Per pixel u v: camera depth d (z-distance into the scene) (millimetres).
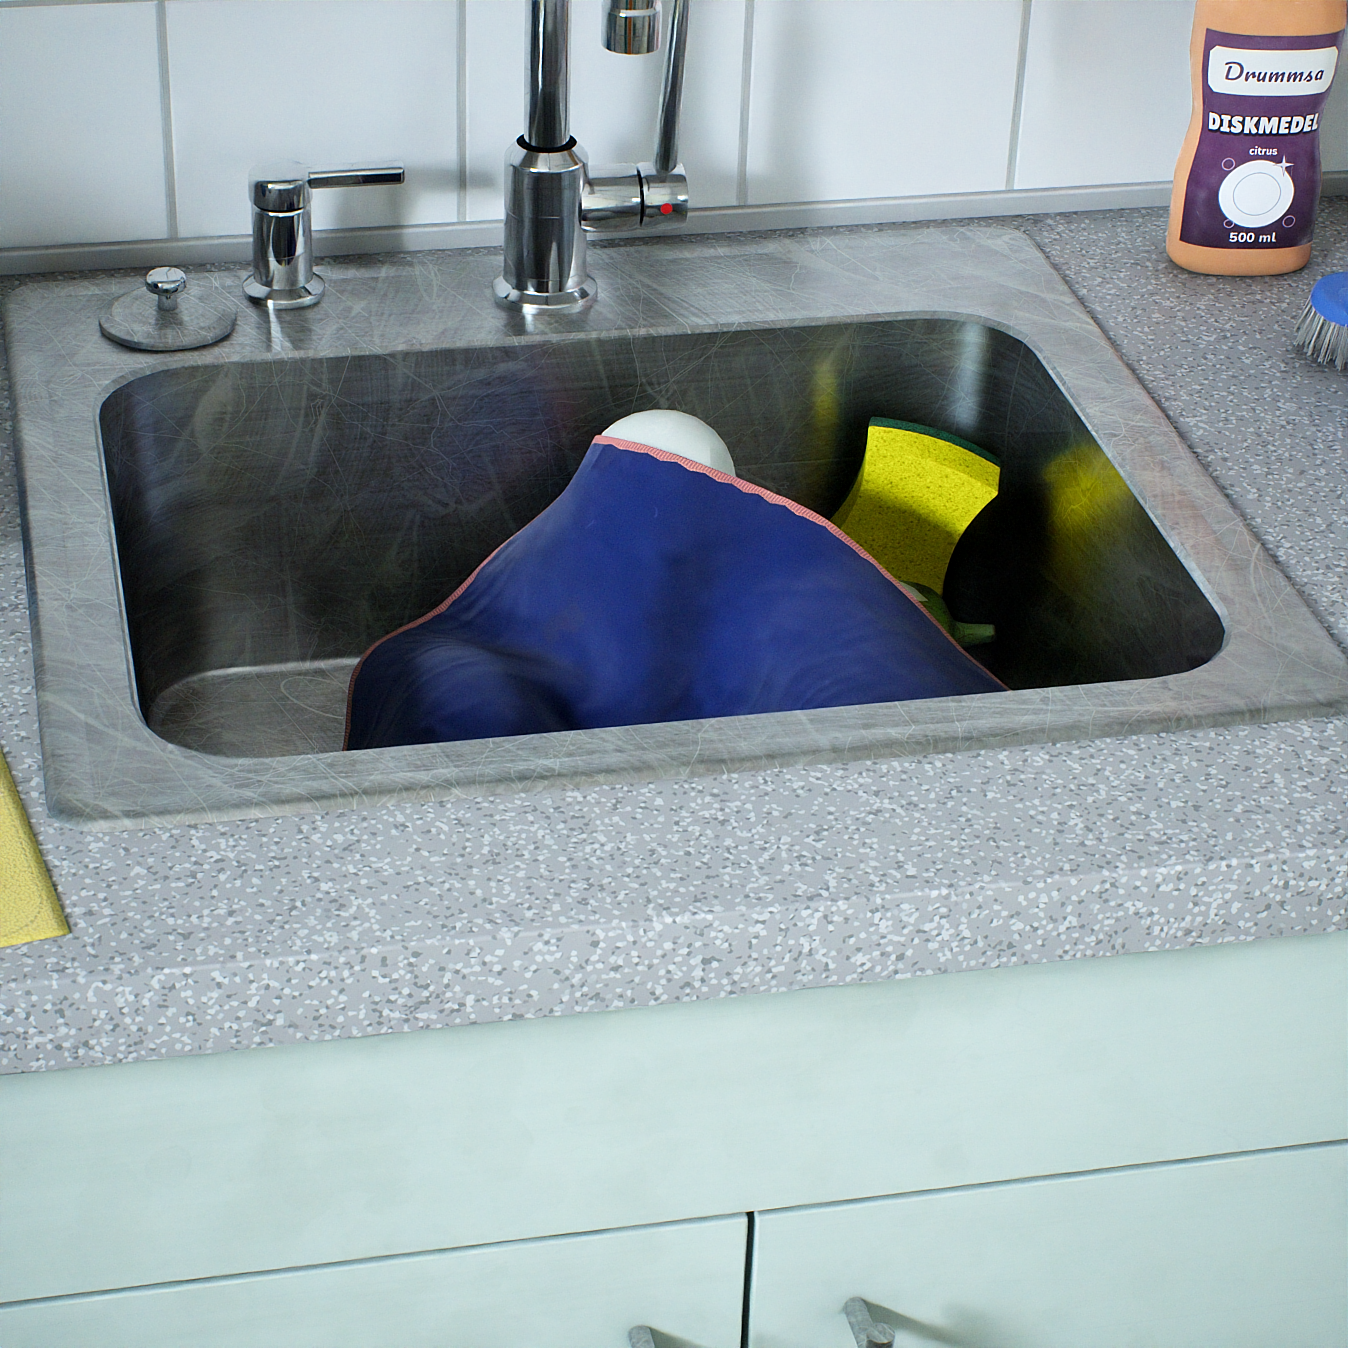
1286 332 1605
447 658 1477
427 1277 1285
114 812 1204
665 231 1681
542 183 1557
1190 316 1617
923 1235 1331
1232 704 1295
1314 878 1220
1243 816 1233
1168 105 1714
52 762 1232
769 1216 1308
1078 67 1691
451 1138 1249
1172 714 1287
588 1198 1281
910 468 1582
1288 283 1655
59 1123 1204
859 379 1616
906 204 1703
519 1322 1308
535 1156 1263
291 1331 1284
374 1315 1289
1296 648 1337
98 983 1125
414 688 1466
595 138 1653
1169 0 1682
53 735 1248
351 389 1559
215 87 1595
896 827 1219
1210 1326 1398
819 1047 1265
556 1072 1243
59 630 1315
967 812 1229
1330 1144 1357
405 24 1599
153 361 1532
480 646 1530
